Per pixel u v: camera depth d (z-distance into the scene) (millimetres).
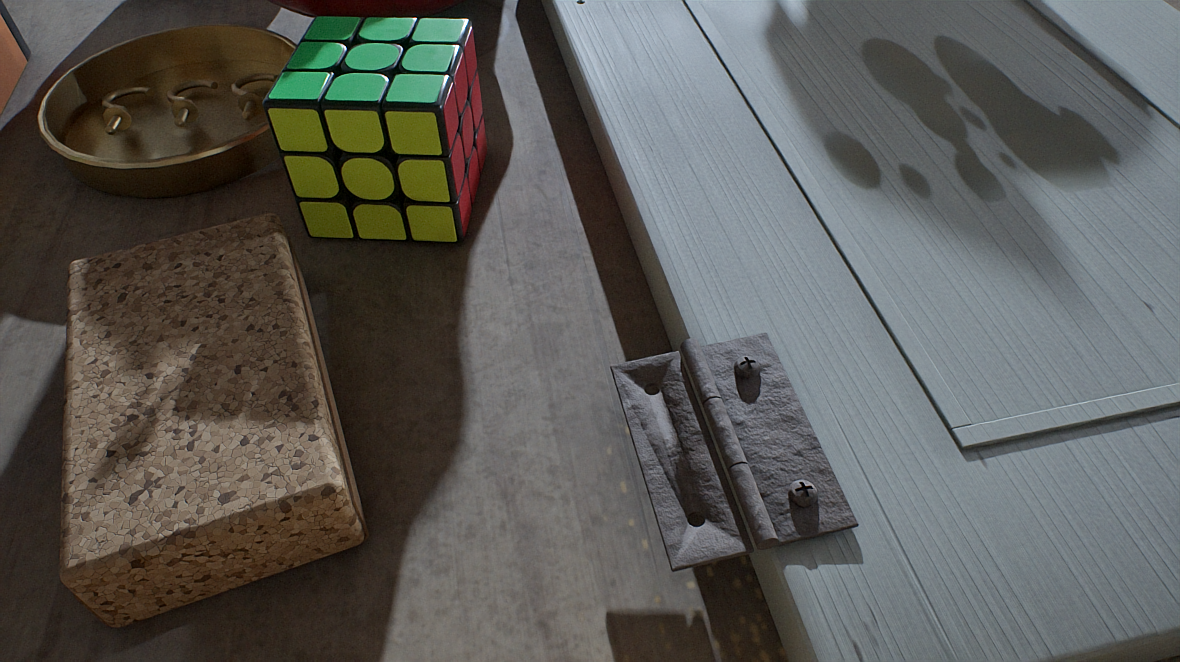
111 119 325
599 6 368
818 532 191
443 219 279
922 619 179
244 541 190
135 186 302
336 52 268
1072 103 314
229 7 411
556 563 209
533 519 217
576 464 229
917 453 208
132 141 330
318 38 275
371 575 207
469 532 215
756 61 335
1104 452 207
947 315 240
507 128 337
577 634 196
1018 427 211
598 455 231
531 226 296
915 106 312
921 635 176
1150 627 177
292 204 306
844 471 204
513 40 386
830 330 236
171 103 349
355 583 205
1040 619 178
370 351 257
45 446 233
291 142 259
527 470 227
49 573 207
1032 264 254
